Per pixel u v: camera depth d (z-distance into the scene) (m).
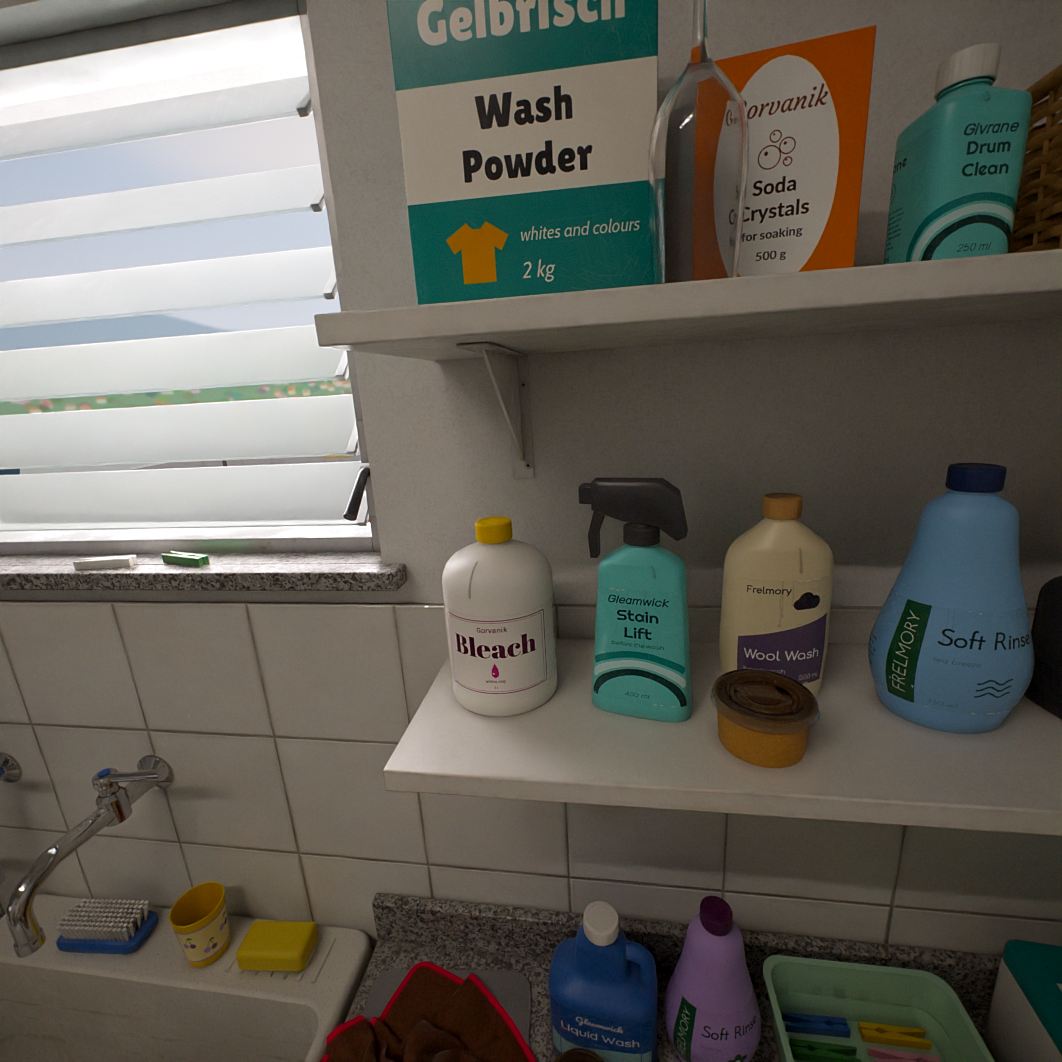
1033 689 0.444
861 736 0.418
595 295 0.298
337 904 0.783
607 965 0.577
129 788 0.718
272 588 0.620
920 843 0.613
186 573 0.634
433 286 0.415
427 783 0.408
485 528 0.461
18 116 0.718
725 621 0.467
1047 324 0.467
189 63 0.594
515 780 0.395
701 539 0.563
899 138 0.350
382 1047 0.622
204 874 0.808
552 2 0.358
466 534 0.602
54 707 0.762
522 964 0.718
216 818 0.773
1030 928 0.621
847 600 0.557
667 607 0.426
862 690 0.477
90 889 0.858
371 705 0.678
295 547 0.691
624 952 0.579
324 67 0.498
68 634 0.722
